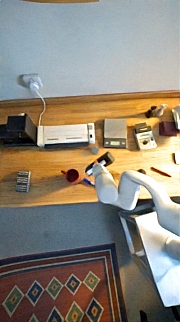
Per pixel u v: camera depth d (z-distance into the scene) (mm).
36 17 664
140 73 987
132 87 1108
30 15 659
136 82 1062
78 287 1553
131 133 1139
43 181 1057
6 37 732
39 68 901
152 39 779
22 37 731
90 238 1665
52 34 724
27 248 1643
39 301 1534
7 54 805
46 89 1072
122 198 583
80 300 1530
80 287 1552
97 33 732
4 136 1013
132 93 1150
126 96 1166
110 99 1187
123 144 1097
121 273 1583
